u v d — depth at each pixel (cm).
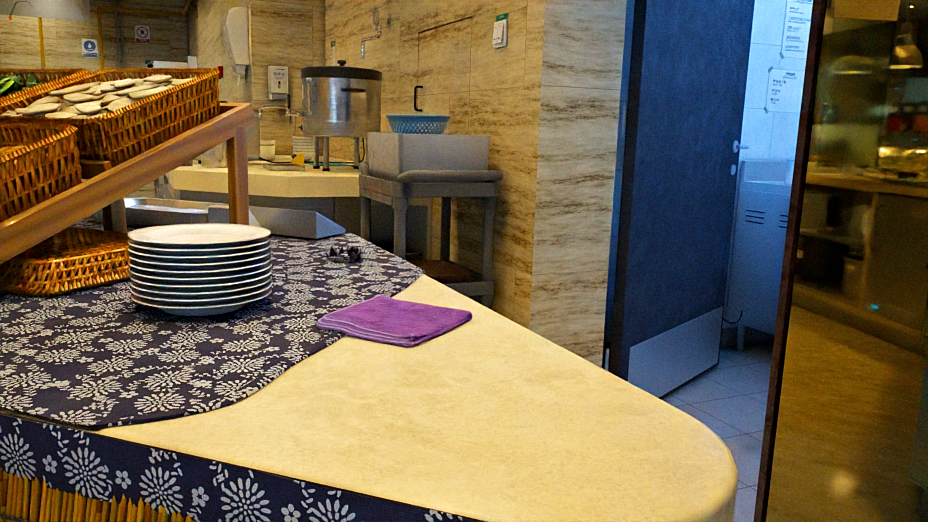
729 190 311.1
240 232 87.5
